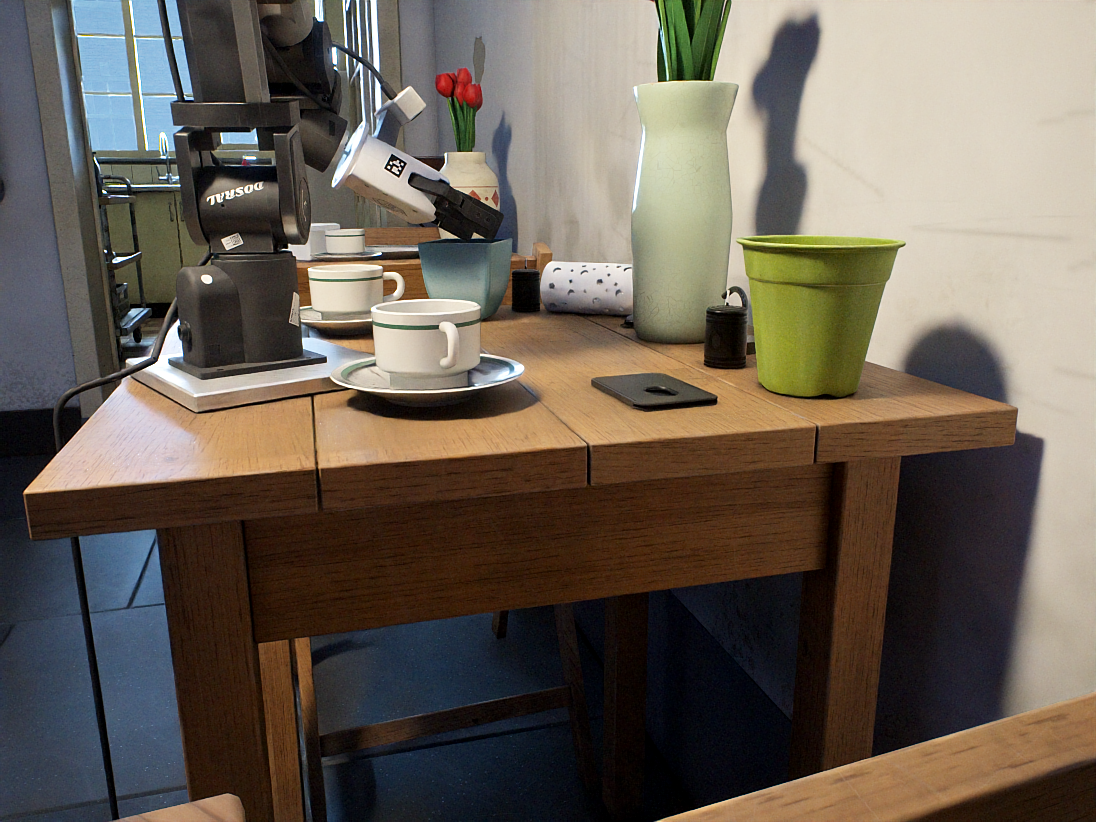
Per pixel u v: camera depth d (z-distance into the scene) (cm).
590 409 60.5
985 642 68.8
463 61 258.2
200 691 55.0
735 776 114.3
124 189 580.2
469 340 61.0
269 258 66.3
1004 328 64.7
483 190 189.3
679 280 83.0
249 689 55.8
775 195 94.4
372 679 162.7
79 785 134.2
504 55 208.6
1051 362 60.8
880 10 75.7
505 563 60.1
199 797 56.7
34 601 194.1
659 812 127.8
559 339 88.1
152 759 140.2
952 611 72.2
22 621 185.9
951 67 68.0
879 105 76.7
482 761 139.3
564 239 171.5
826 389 62.5
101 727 68.6
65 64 284.0
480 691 158.7
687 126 80.1
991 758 16.6
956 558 71.3
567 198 167.7
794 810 15.2
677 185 81.0
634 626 119.0
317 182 442.6
